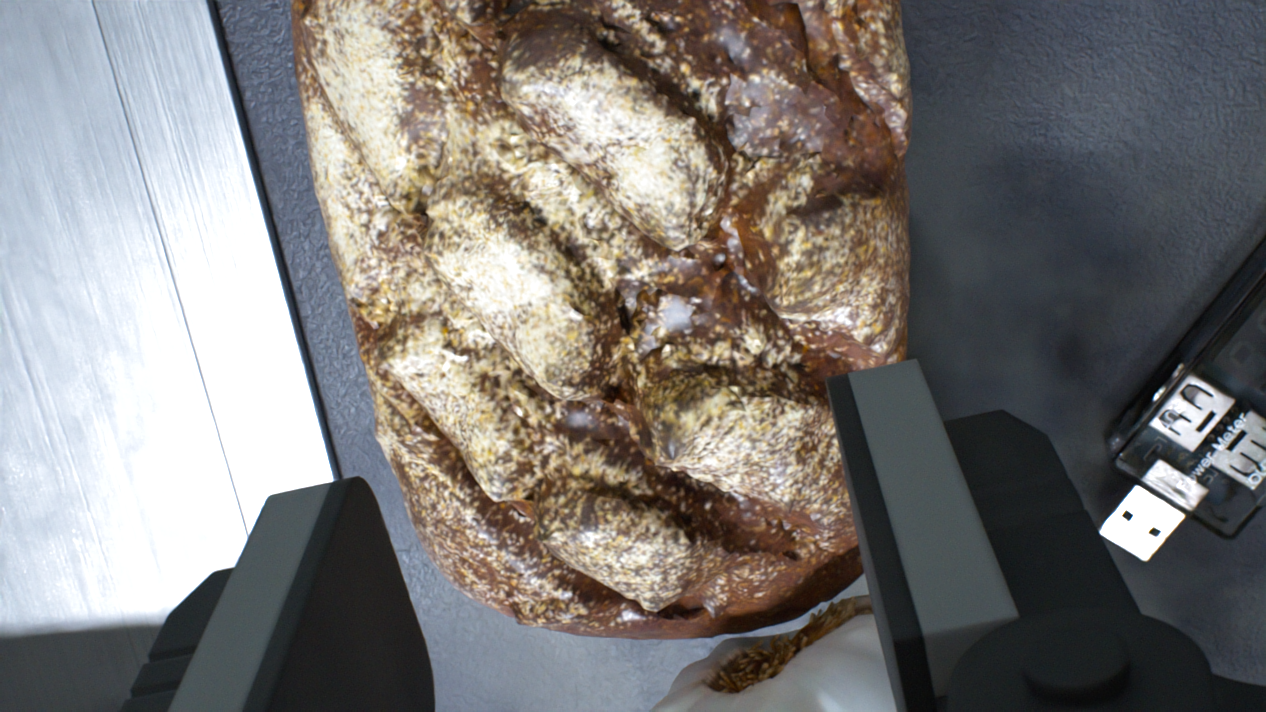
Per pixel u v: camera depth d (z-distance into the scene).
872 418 0.105
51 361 0.536
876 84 0.204
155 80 0.316
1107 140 0.290
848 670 0.223
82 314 0.527
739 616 0.245
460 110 0.210
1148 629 0.076
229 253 0.327
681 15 0.197
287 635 0.097
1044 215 0.297
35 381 0.540
